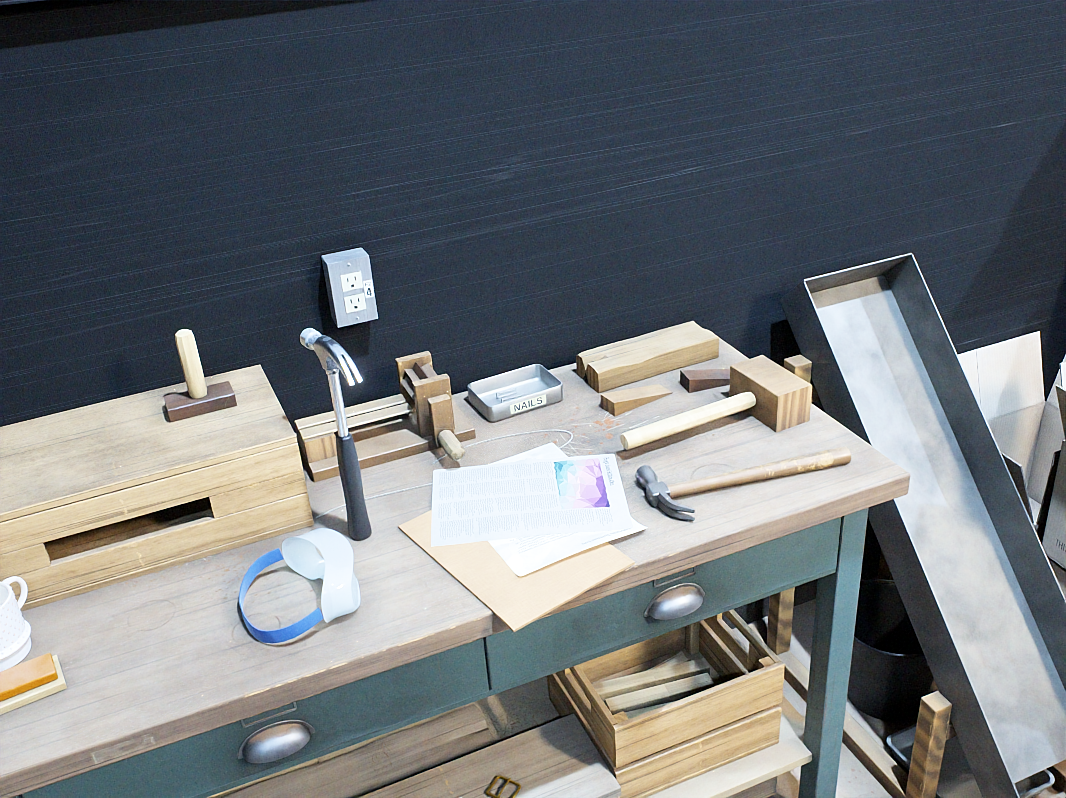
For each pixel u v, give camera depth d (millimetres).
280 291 1747
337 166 1695
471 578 1465
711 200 2009
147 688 1323
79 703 1308
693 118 1916
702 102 1909
